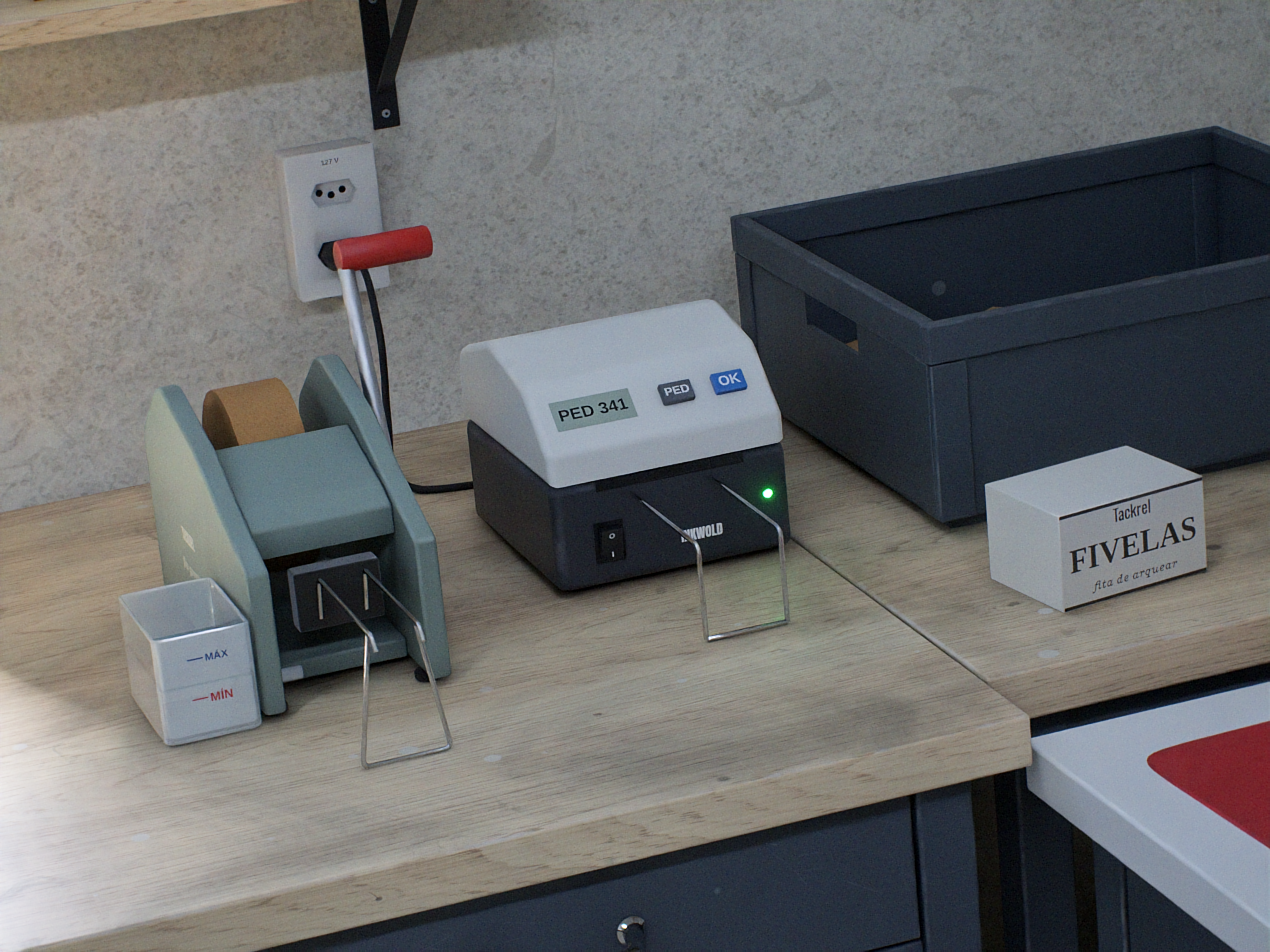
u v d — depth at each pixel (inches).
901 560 105.77
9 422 117.42
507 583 107.03
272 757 96.42
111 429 118.62
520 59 119.95
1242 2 128.30
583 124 121.28
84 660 104.38
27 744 98.86
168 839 92.07
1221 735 94.82
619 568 105.44
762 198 124.15
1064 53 126.51
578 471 104.20
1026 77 126.27
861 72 124.14
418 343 121.38
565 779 93.26
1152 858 89.90
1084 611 100.72
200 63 116.40
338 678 101.25
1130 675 98.36
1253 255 122.45
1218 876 87.25
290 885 88.82
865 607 102.55
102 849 91.88
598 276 122.90
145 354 118.33
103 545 113.54
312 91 117.88
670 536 105.72
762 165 123.83
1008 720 94.24
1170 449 109.11
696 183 123.20
